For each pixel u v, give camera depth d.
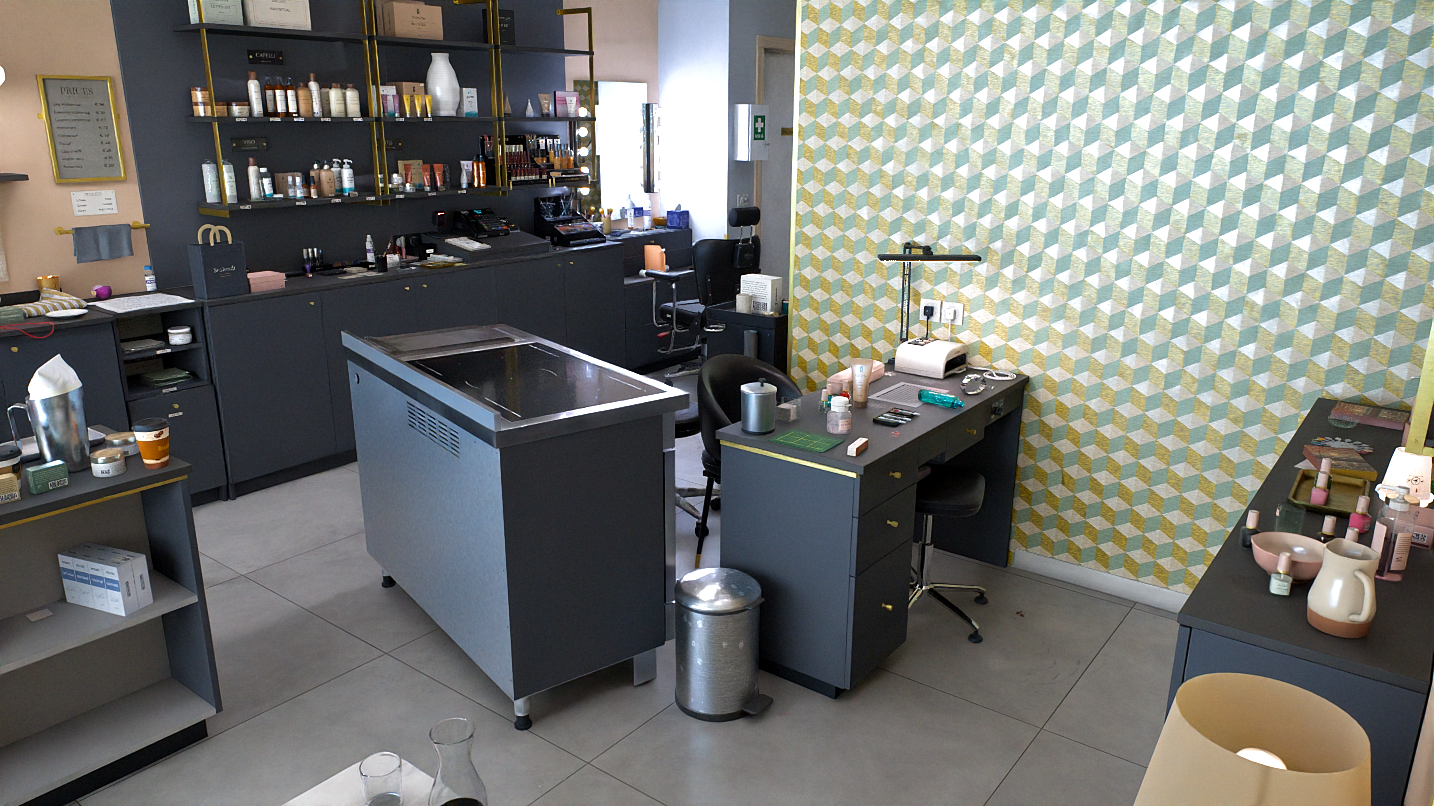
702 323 5.905
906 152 3.668
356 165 5.057
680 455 4.988
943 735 2.742
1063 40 3.244
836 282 3.975
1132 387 3.352
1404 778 1.499
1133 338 3.315
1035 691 2.954
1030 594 3.553
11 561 2.455
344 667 3.066
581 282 5.850
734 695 2.785
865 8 3.643
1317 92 2.850
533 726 2.775
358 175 5.075
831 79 3.791
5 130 3.857
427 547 3.033
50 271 4.064
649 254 6.453
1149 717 2.829
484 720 2.801
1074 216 3.346
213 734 2.733
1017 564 3.747
